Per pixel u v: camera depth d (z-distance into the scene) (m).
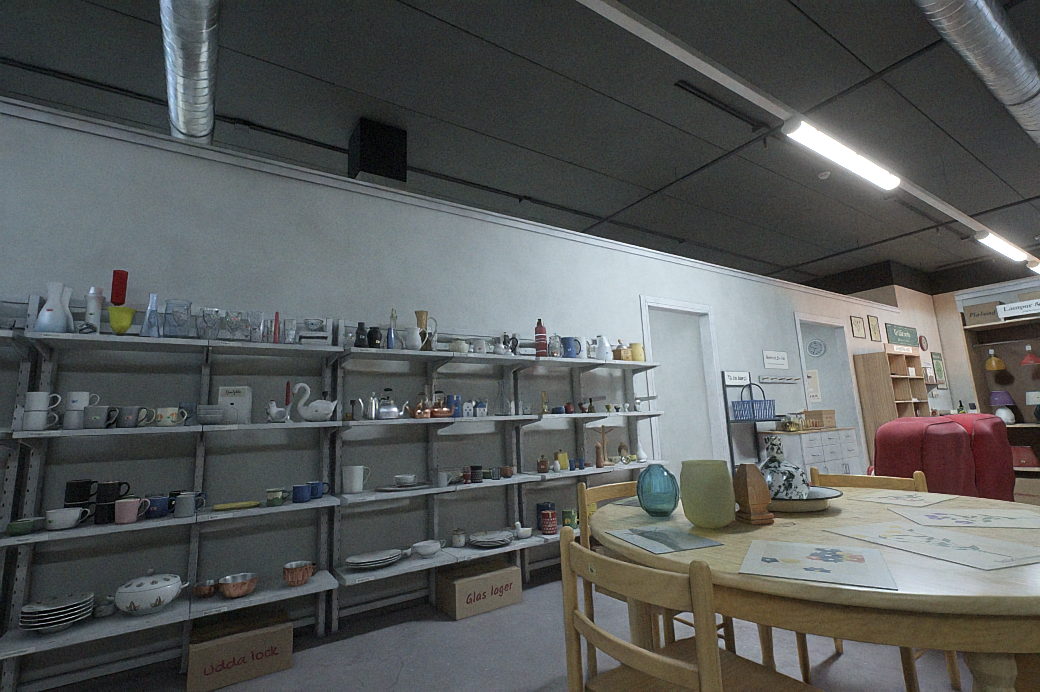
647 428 4.265
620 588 0.988
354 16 2.888
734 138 4.337
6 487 1.997
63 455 2.179
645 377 4.358
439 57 3.237
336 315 2.945
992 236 5.090
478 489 3.274
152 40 3.000
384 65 3.288
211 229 2.651
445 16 2.916
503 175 4.811
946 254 7.939
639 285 4.519
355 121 3.871
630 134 4.208
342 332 2.851
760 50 3.297
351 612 2.690
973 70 2.792
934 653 2.096
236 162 2.764
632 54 3.284
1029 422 4.522
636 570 0.961
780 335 5.763
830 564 1.039
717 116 4.006
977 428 2.754
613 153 4.497
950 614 0.873
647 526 1.490
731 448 4.828
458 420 2.861
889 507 1.619
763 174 5.014
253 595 2.224
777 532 1.347
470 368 3.392
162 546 2.316
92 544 2.183
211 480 2.465
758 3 2.918
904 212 6.150
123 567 2.228
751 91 2.724
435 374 3.133
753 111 3.960
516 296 3.715
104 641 2.153
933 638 0.874
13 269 2.189
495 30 3.035
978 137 4.490
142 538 2.281
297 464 2.694
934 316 8.852
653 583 0.932
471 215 3.592
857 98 3.851
